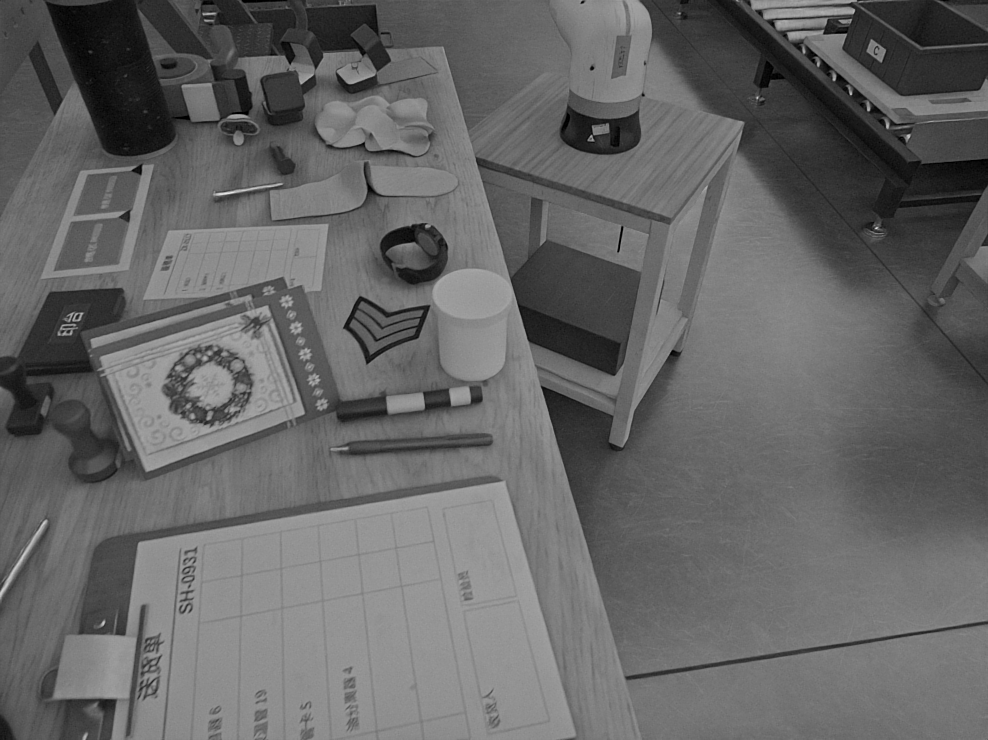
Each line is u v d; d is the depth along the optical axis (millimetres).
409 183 967
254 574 568
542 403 700
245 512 612
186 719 493
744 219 2342
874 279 2131
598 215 1310
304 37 1129
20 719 496
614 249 2226
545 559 583
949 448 1694
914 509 1576
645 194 1283
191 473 640
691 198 1316
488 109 2862
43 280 826
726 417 1756
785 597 1432
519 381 720
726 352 1913
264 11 2635
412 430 676
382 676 514
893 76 2320
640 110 1504
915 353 1915
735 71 3119
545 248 1804
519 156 1372
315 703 501
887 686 1313
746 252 2219
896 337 1958
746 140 2702
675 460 1665
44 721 495
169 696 504
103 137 994
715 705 1288
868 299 2068
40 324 746
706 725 1265
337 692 506
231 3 2103
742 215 2358
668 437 1712
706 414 1763
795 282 2119
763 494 1601
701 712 1280
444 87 1175
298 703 501
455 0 3687
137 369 619
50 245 872
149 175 982
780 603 1423
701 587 1446
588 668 523
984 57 2250
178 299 804
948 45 2437
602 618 549
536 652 526
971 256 1931
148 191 956
